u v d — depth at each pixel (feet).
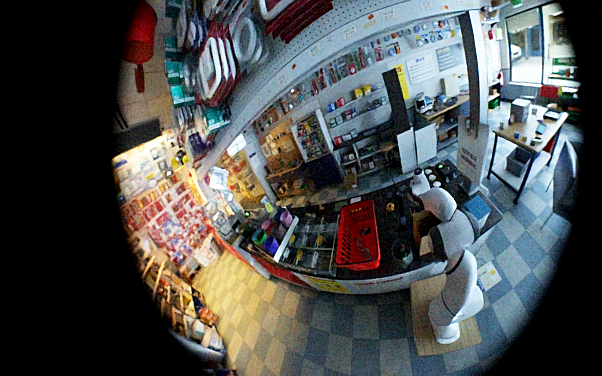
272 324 1.988
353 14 1.241
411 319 1.595
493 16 3.215
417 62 7.057
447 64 6.622
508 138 2.016
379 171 8.928
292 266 2.248
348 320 2.159
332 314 2.420
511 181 1.998
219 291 2.623
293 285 3.611
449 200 1.015
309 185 9.801
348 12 1.238
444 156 6.462
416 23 1.291
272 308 2.585
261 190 10.196
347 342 1.554
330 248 2.336
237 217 4.127
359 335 1.681
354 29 1.305
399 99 6.190
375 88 7.698
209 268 3.914
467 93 5.926
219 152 2.511
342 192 8.748
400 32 6.574
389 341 1.317
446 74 6.890
